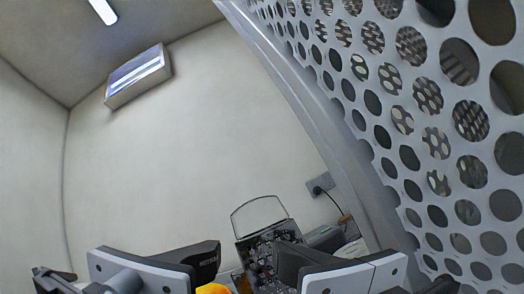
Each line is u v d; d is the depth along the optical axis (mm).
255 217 695
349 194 126
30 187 629
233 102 933
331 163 140
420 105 156
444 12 170
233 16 230
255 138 834
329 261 70
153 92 1071
